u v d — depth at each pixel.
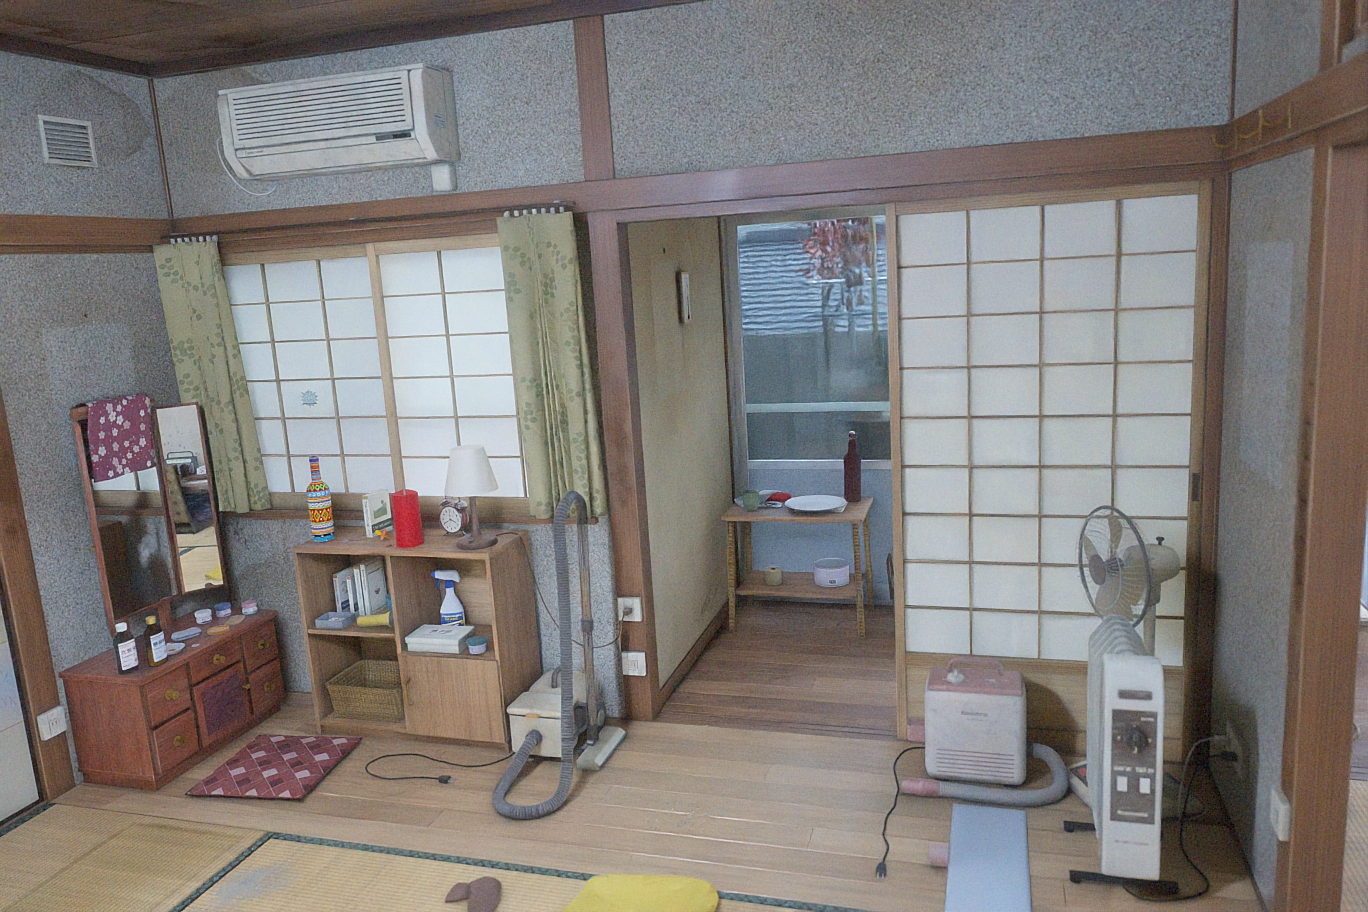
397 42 3.290
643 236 3.488
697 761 3.223
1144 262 2.827
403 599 3.415
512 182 3.298
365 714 3.539
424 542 3.407
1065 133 2.792
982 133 2.854
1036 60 2.777
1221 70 2.654
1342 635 2.017
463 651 3.370
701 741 3.355
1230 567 2.717
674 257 3.825
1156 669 2.252
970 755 2.954
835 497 4.334
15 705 3.130
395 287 3.523
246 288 3.747
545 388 3.277
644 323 3.495
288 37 3.319
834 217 4.332
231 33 3.222
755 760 3.206
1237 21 2.612
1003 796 2.848
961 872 2.553
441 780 3.181
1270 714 2.326
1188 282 2.804
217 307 3.580
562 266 3.165
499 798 2.996
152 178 3.636
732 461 4.620
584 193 3.205
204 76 3.560
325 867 2.763
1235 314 2.649
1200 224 2.744
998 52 2.801
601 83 3.134
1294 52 2.121
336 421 3.726
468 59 3.260
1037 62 2.778
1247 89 2.515
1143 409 2.902
